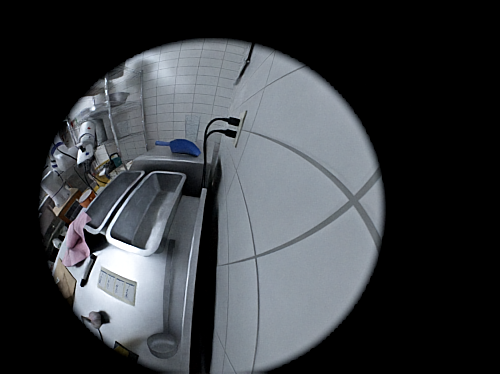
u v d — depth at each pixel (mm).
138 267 191
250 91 110
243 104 168
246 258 108
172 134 757
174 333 94
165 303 144
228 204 249
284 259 52
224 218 271
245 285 90
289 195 58
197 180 417
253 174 124
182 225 311
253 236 105
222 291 159
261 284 65
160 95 393
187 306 125
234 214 189
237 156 213
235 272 128
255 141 117
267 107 71
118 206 214
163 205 347
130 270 176
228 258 175
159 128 682
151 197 346
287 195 61
